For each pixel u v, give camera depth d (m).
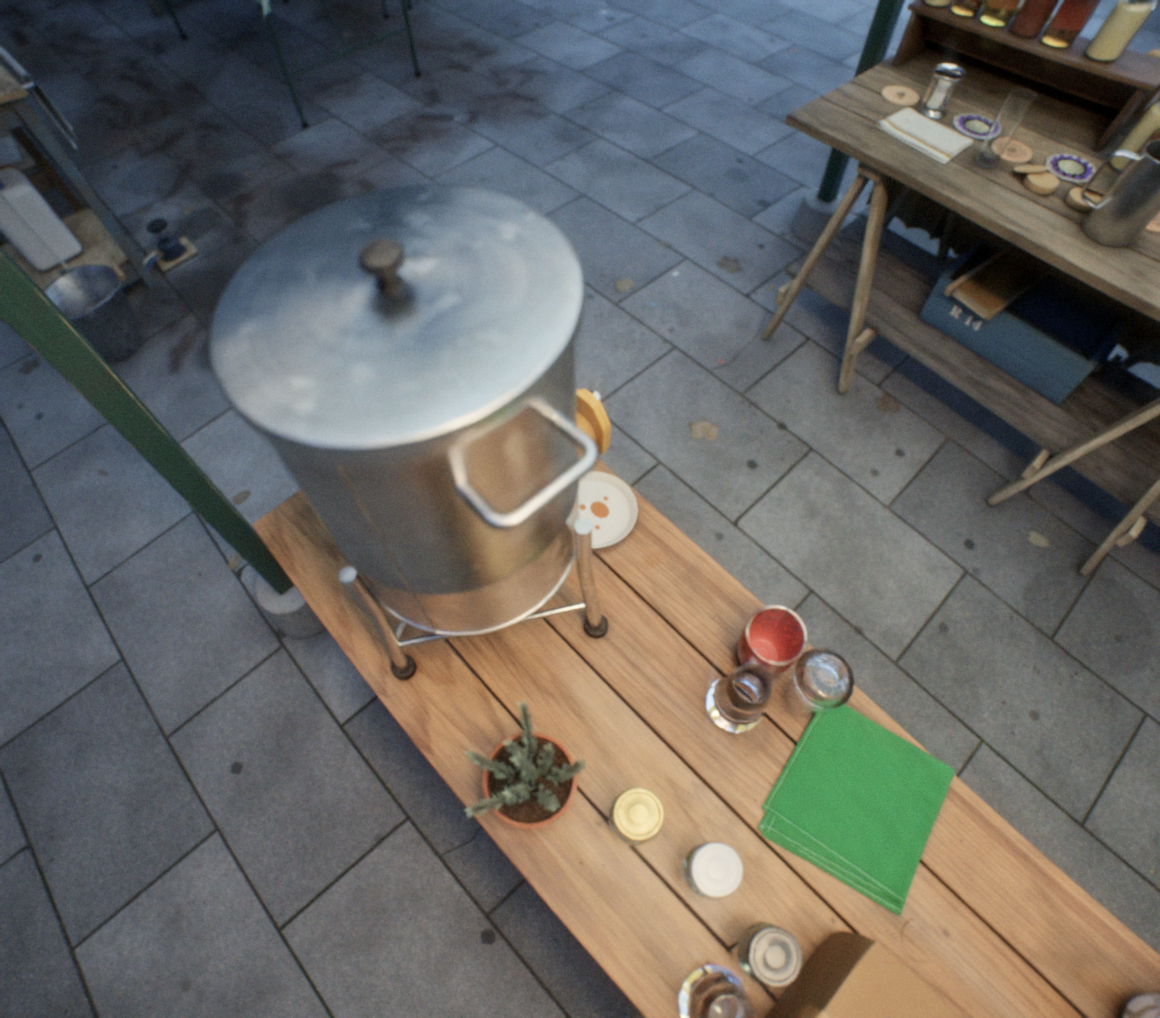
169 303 2.451
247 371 0.420
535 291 0.449
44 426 2.155
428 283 0.448
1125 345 1.975
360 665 0.902
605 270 2.467
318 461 0.424
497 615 0.676
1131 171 1.224
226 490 2.002
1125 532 1.622
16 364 2.311
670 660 0.901
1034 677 1.667
